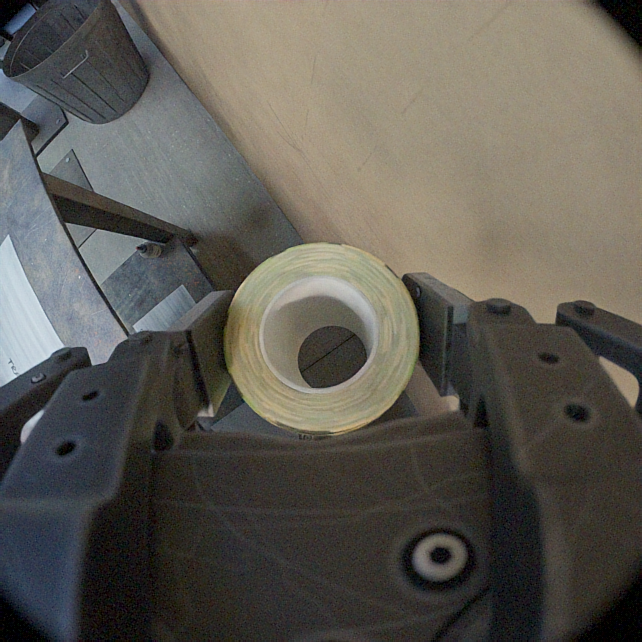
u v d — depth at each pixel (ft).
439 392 0.221
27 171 0.769
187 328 0.206
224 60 1.311
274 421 0.241
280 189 2.724
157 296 3.029
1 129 2.271
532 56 0.232
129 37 2.370
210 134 3.502
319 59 0.668
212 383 0.232
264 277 0.276
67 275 0.851
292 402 0.243
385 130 0.693
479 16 0.244
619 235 0.285
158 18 1.697
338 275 0.268
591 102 0.205
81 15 1.808
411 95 0.512
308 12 0.519
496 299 0.173
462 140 0.487
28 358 0.863
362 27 0.446
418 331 0.246
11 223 0.789
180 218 3.620
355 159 0.972
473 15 0.250
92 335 0.888
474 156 0.490
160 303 3.038
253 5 0.648
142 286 2.998
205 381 0.218
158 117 3.378
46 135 3.069
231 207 3.669
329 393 0.241
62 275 0.848
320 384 4.075
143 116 3.347
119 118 3.301
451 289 0.231
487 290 0.761
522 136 0.355
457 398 1.762
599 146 0.238
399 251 1.193
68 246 0.838
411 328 0.247
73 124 3.200
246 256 3.769
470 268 0.779
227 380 0.268
